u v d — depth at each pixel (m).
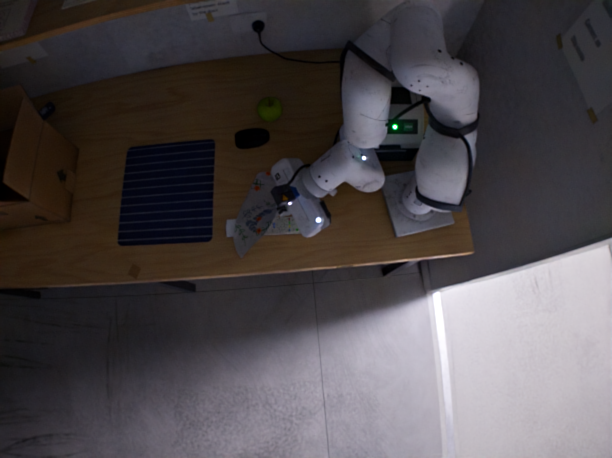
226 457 1.607
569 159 0.698
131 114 1.079
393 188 0.983
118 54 1.028
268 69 1.112
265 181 1.002
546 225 0.814
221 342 1.759
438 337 1.749
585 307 1.764
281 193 0.777
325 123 1.056
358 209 0.987
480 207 1.173
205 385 1.703
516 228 0.958
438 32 0.451
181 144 1.044
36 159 0.827
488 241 1.135
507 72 0.892
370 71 0.534
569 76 0.648
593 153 0.617
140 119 1.073
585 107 0.618
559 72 0.678
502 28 0.866
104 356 1.736
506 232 1.016
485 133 1.079
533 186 0.856
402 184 0.976
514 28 0.810
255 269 0.948
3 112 0.800
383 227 0.973
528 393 1.656
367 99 0.540
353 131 0.633
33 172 0.815
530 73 0.788
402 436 1.626
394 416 1.654
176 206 0.993
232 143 1.043
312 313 1.793
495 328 1.754
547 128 0.763
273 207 0.949
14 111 0.806
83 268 0.951
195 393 1.692
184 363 1.731
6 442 1.588
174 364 1.729
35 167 0.823
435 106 0.542
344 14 0.990
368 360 1.729
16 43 0.628
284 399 1.685
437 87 0.453
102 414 1.653
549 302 1.780
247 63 1.120
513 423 1.617
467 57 1.109
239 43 1.076
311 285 1.829
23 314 1.788
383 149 0.911
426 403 1.666
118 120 1.075
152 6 0.632
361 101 0.546
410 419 1.647
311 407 1.673
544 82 0.740
